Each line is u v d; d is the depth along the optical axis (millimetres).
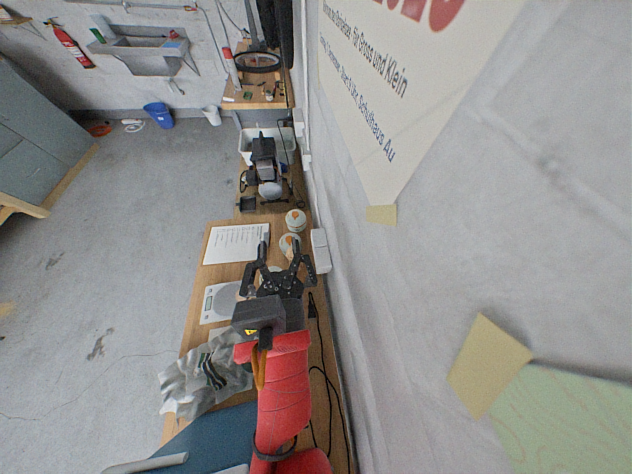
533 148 54
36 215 1599
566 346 52
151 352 1173
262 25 462
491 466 81
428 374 121
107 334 1209
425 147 94
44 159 1670
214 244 780
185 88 2384
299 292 267
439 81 80
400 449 185
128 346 1182
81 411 1012
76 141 1937
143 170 2043
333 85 253
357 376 367
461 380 89
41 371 1089
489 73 63
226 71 2308
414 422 147
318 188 615
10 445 931
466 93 72
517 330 65
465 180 77
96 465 915
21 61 1932
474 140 72
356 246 250
